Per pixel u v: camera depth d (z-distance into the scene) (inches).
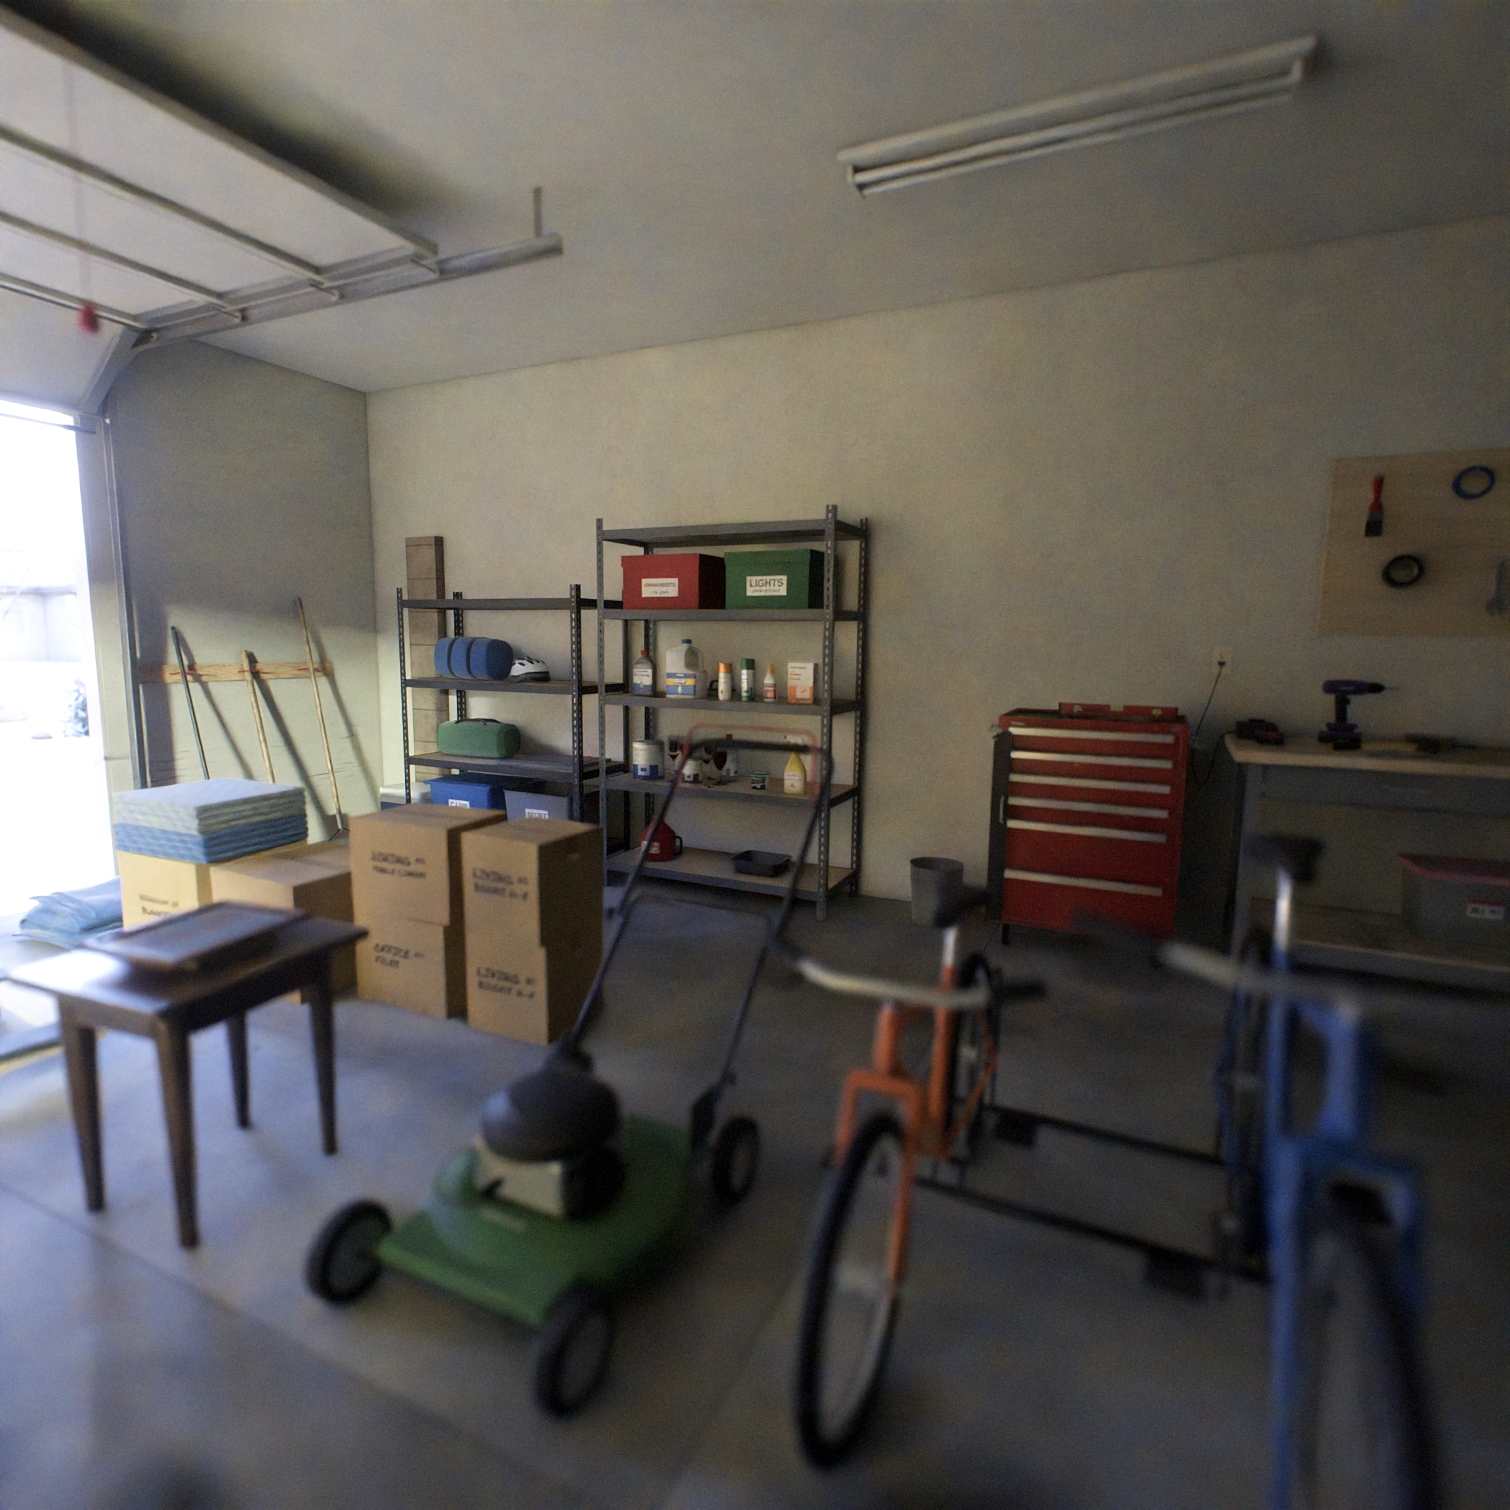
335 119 98.54
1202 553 137.16
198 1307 64.09
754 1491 50.75
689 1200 71.16
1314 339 127.68
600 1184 65.23
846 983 57.08
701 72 89.62
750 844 178.75
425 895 111.97
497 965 107.13
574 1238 63.30
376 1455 52.72
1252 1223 57.49
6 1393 56.71
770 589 152.84
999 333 146.45
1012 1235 72.82
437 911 111.54
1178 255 130.83
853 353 157.64
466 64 88.77
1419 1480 27.02
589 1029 110.01
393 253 118.68
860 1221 74.36
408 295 149.63
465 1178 69.83
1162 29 82.57
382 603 216.38
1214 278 132.21
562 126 99.41
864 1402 55.15
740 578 155.38
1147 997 121.82
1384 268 123.20
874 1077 57.03
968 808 158.15
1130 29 82.62
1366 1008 37.07
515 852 103.31
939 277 139.75
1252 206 115.89
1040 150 98.69
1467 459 120.93
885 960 134.72
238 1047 86.04
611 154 105.08
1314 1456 37.96
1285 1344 37.19
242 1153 83.07
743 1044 106.42
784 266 136.25
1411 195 112.59
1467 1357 60.86
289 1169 80.67
